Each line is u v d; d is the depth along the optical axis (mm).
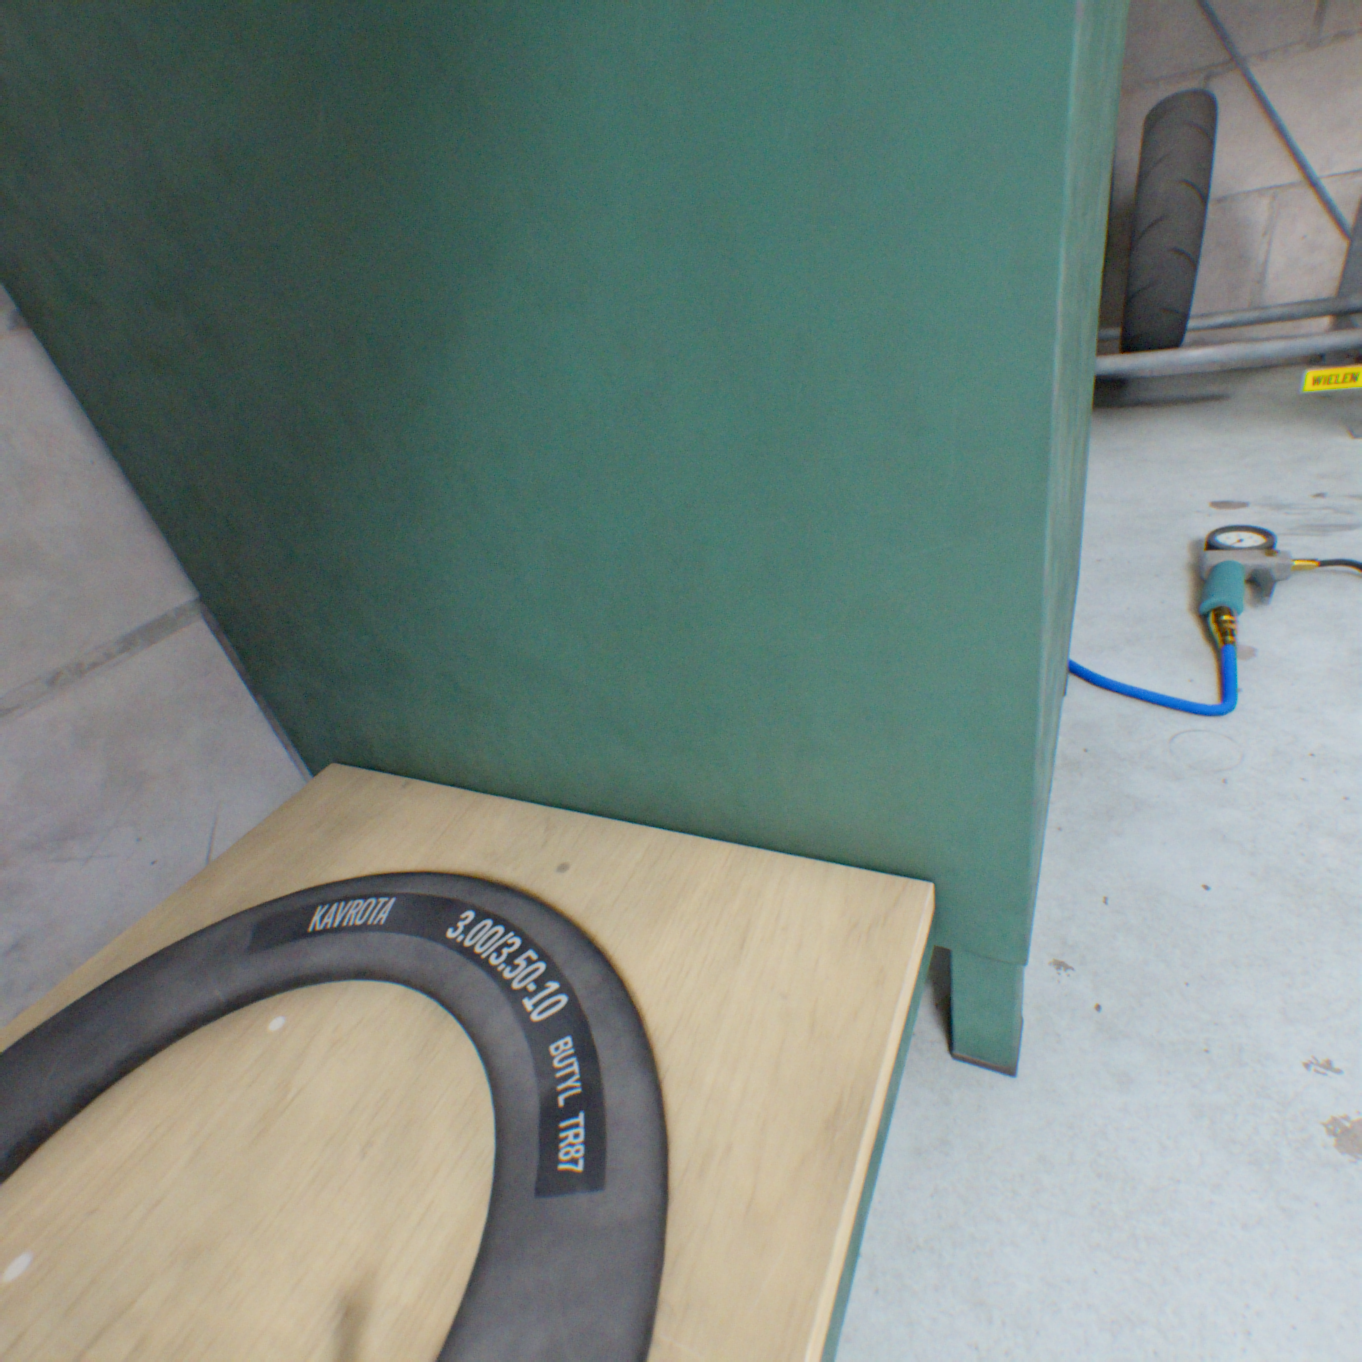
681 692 421
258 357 412
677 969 402
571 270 310
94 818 551
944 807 388
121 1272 328
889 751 383
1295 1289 390
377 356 377
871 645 352
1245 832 626
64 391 516
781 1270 282
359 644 527
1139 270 1240
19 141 396
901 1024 368
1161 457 1311
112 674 553
